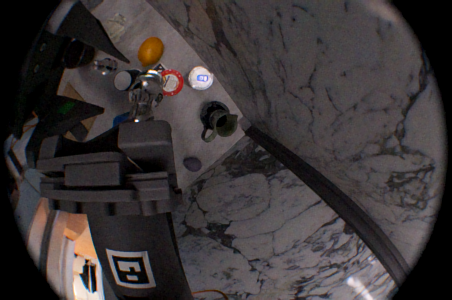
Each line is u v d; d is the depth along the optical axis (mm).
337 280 102
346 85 77
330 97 109
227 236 346
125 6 139
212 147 550
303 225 249
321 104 131
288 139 314
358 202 157
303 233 236
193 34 235
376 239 87
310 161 281
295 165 322
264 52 142
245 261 266
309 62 98
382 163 73
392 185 60
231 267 271
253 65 191
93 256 1650
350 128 107
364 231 119
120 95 306
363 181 123
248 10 89
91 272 1147
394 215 54
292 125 244
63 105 53
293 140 291
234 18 116
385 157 66
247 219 349
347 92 82
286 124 264
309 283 140
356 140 106
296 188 320
